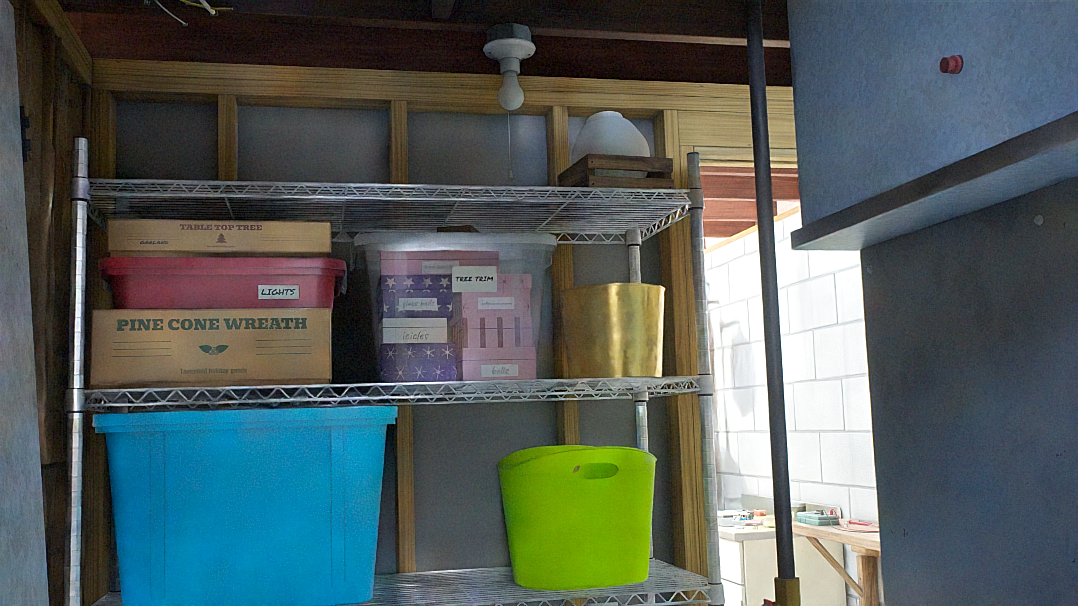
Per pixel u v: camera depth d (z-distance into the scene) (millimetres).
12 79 1532
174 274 1907
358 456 1920
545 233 2477
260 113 2521
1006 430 1020
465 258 2074
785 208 4494
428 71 2642
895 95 1076
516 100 2251
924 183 1004
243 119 2510
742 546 3795
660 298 2150
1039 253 972
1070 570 935
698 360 2058
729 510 4735
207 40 2533
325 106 2536
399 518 2388
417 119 2603
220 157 2401
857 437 3774
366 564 1924
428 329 2039
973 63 950
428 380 2025
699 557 2530
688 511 2537
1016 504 1006
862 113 1141
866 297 1276
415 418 2512
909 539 1188
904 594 1199
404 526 2389
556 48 2724
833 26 1204
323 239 1964
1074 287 927
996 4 916
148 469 1841
